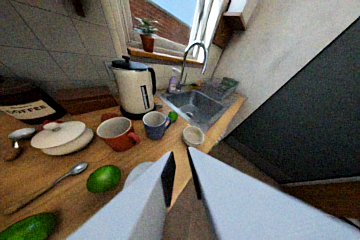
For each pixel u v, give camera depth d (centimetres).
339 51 56.4
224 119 52.8
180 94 70.6
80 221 15.0
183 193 85.2
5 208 14.4
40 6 21.5
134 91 29.0
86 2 25.4
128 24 43.1
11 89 19.9
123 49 38.1
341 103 62.8
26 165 18.8
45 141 17.5
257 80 90.5
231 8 64.0
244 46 87.6
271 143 103.5
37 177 17.8
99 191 16.0
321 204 76.5
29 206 15.0
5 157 18.2
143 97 32.1
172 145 30.7
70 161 21.0
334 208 69.7
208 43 77.3
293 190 100.1
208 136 38.2
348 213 63.5
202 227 70.9
